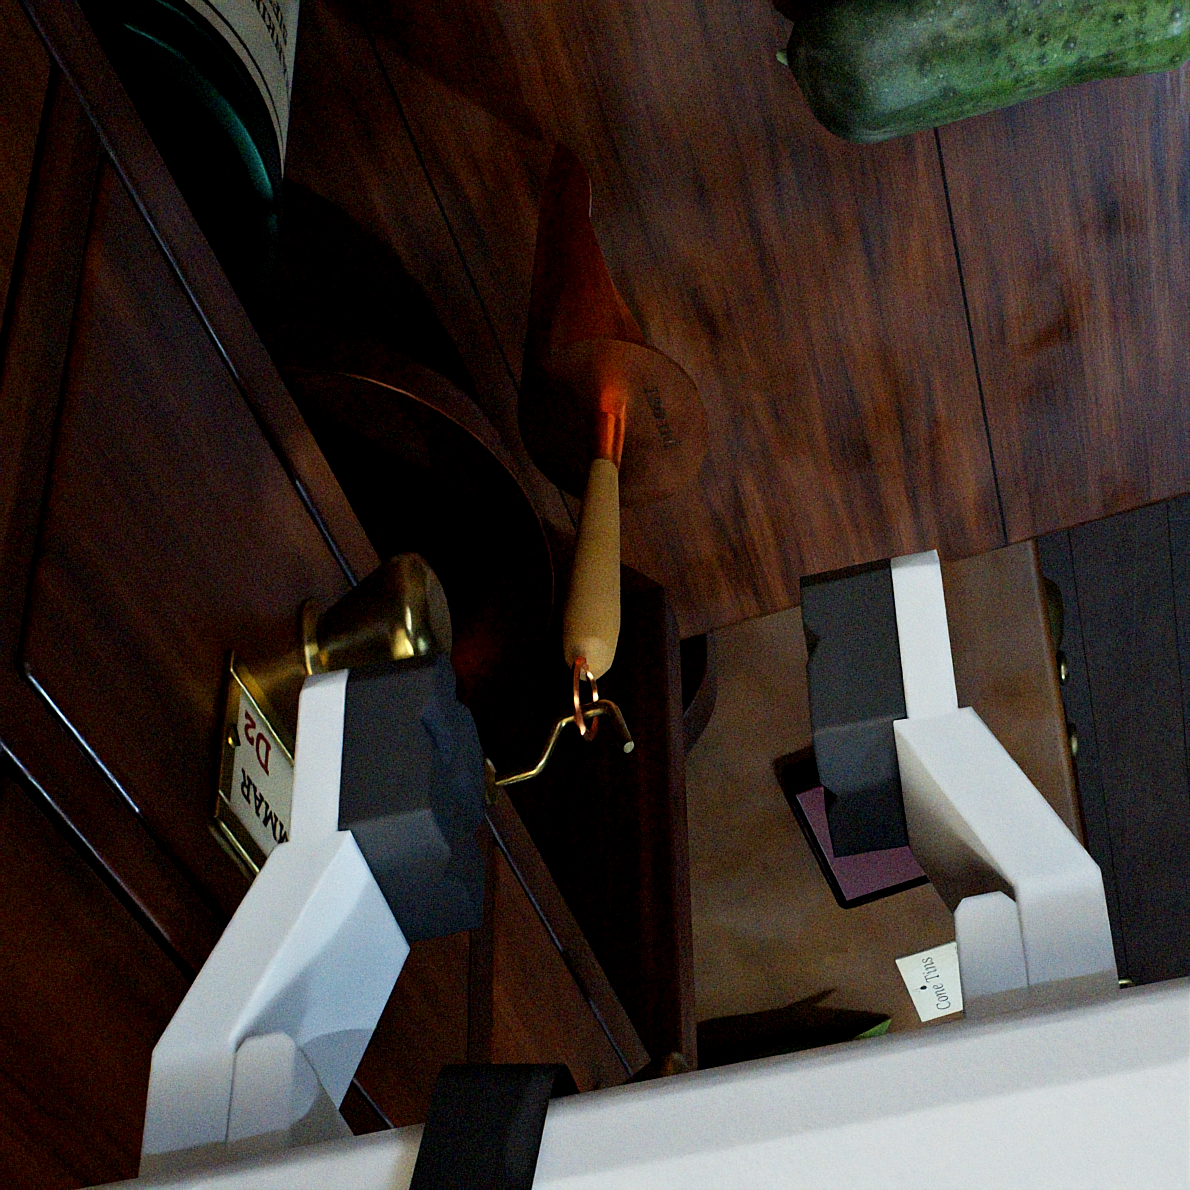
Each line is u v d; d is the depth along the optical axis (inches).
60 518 11.87
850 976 43.29
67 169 12.71
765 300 26.55
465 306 26.01
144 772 12.43
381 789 6.75
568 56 23.39
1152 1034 5.54
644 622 30.27
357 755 6.83
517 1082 5.73
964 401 28.40
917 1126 5.48
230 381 14.80
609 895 28.06
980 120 24.78
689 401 21.32
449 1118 5.67
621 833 28.51
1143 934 112.68
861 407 28.24
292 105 23.43
